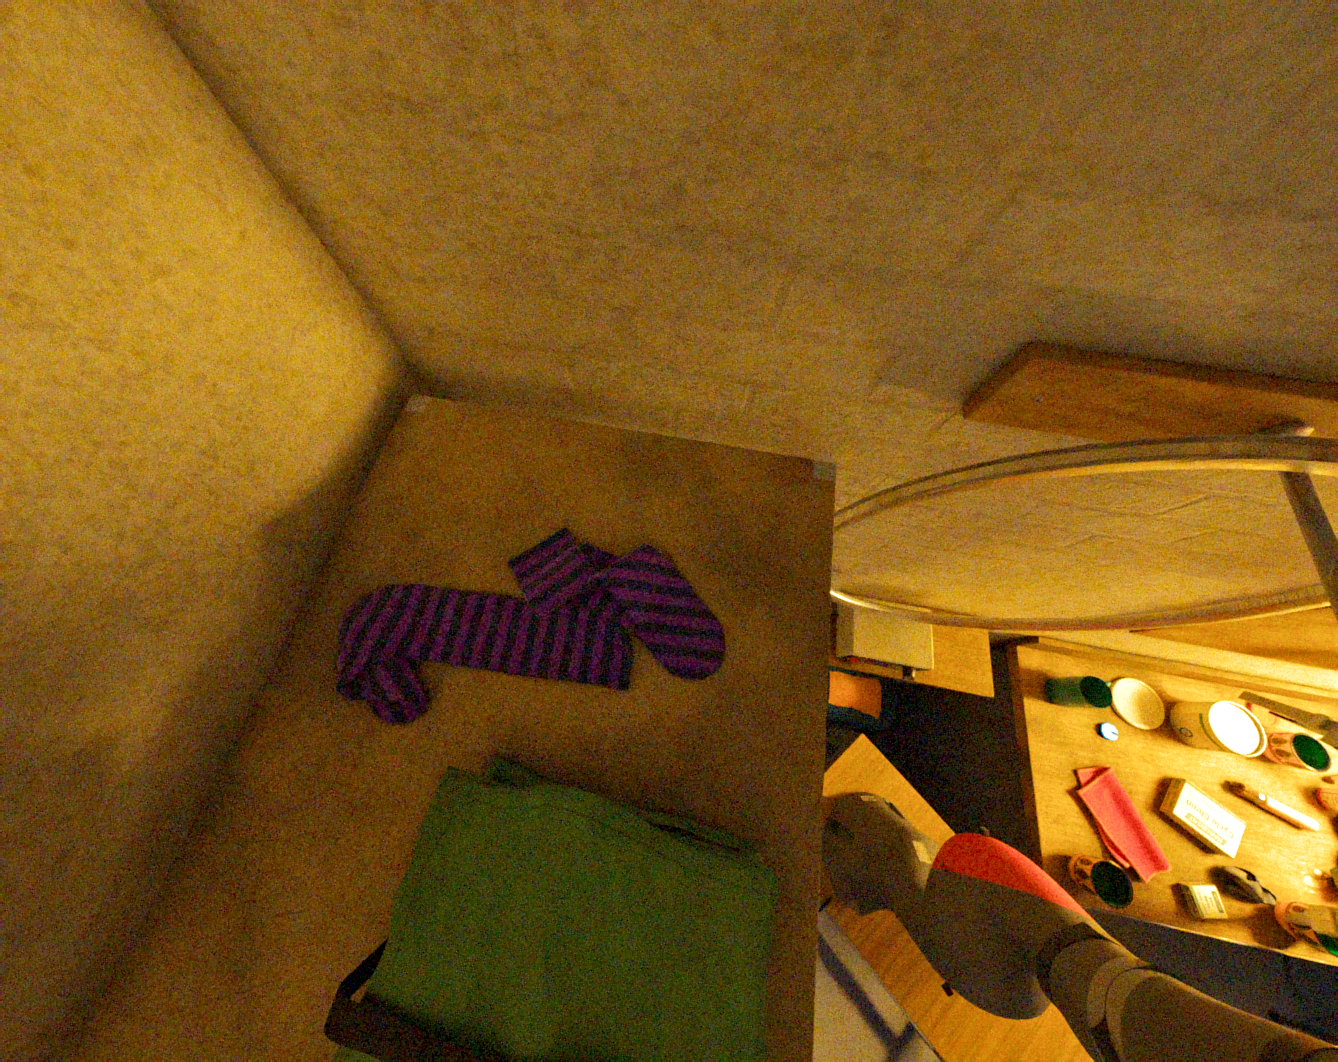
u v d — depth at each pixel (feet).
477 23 0.767
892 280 1.048
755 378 1.441
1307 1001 5.017
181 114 0.911
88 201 0.804
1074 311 1.032
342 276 1.364
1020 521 1.945
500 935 0.827
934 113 0.760
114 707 0.984
